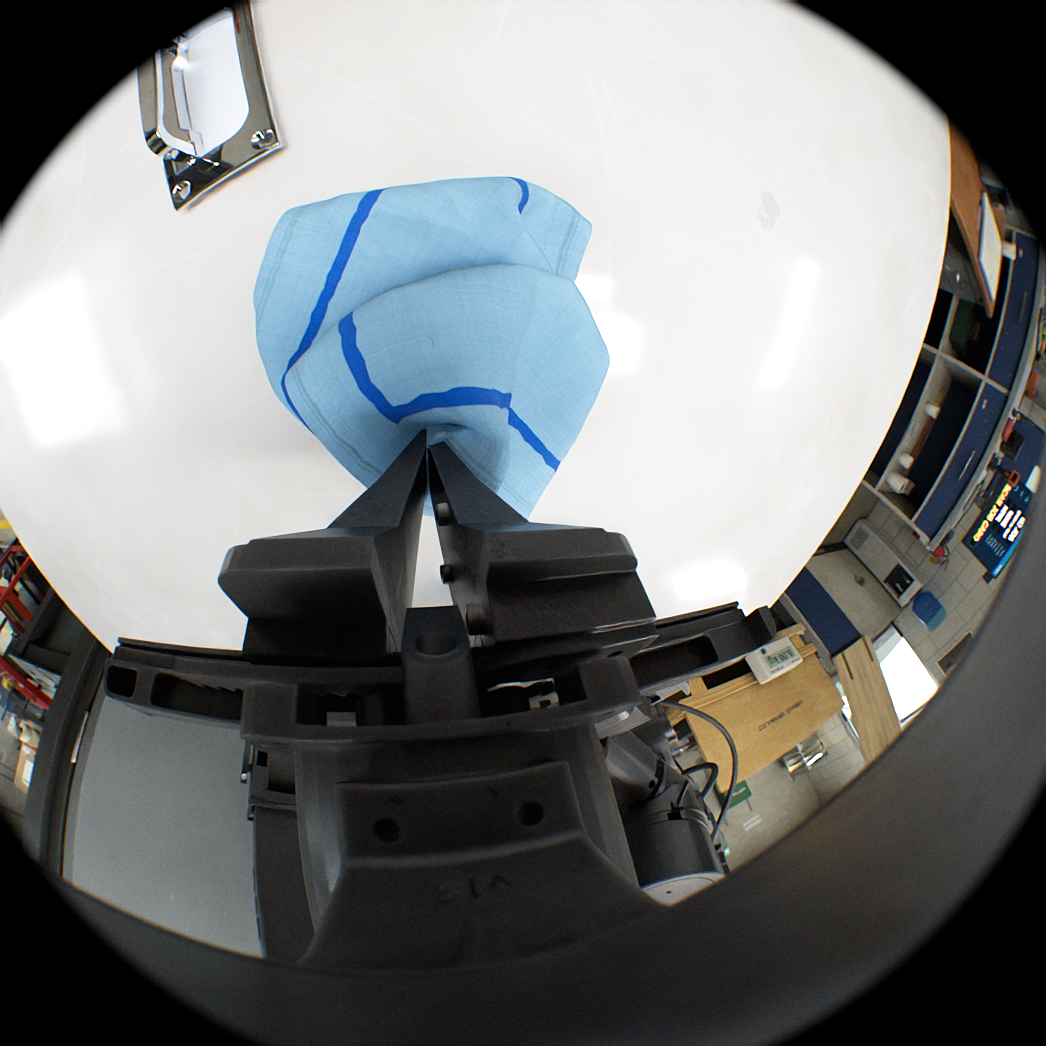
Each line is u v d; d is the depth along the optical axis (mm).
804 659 887
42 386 72
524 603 54
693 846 112
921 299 153
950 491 774
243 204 82
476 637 71
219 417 147
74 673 230
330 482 194
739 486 273
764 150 90
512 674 54
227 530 195
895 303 160
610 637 54
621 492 248
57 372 76
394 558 69
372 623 58
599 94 76
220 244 91
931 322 832
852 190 94
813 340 185
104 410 111
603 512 257
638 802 161
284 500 193
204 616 243
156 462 147
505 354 112
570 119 87
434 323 96
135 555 181
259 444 166
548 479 214
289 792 197
